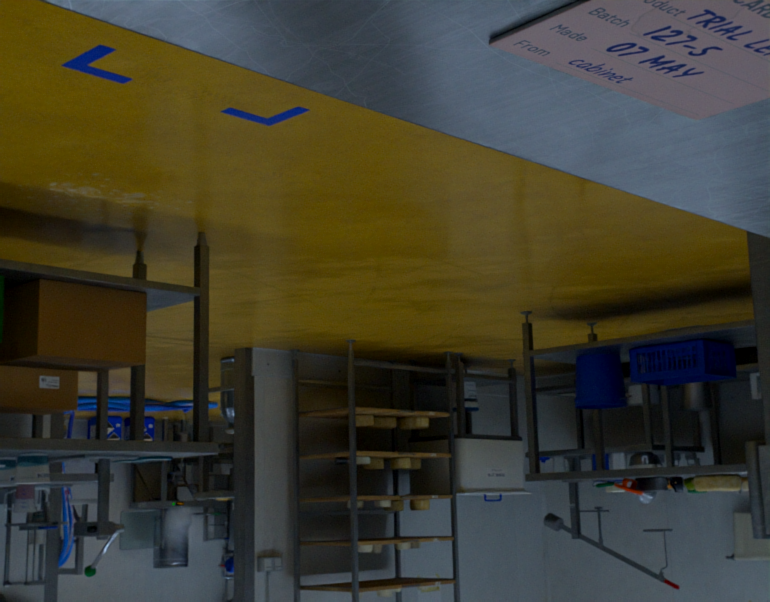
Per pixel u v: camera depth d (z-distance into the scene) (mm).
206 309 4039
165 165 3313
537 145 363
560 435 8739
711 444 7856
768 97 322
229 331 6317
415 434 7592
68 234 4086
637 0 258
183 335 6414
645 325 6478
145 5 258
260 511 6822
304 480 7103
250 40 278
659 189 418
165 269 4698
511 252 4546
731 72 303
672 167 391
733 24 273
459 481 7241
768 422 1185
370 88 311
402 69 298
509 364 8078
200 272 4046
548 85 312
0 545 5652
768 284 1203
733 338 5398
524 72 302
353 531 6526
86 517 3847
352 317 5966
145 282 3873
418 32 275
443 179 3519
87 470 11587
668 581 7555
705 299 5703
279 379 7082
